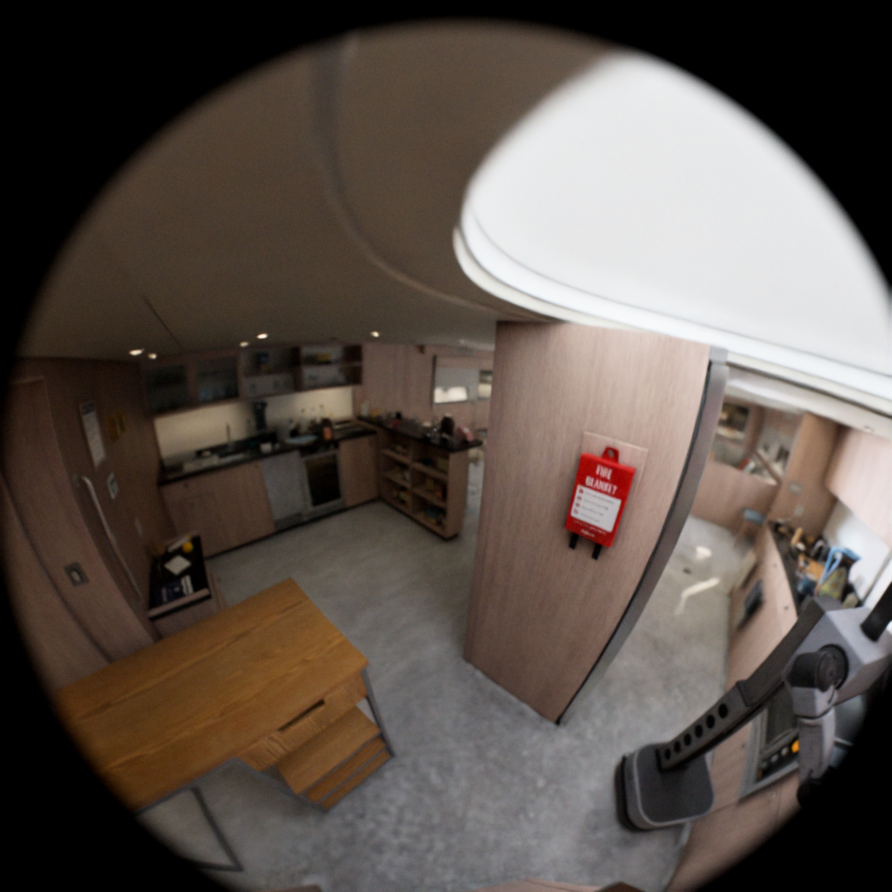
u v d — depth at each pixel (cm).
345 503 330.3
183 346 120.6
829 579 81.9
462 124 10.1
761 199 14.2
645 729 123.9
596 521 89.9
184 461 211.6
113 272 15.5
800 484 159.5
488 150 12.7
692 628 192.2
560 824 82.0
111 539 62.8
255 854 50.3
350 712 98.6
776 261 24.1
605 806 86.9
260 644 72.9
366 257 33.8
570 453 95.7
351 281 46.6
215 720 47.2
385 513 343.3
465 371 475.1
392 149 12.5
